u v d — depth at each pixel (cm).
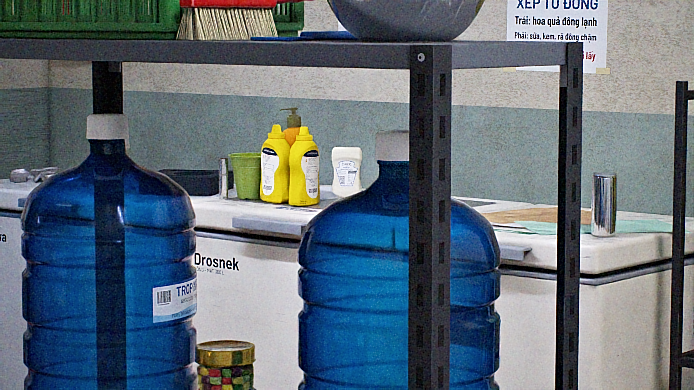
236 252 405.0
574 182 218.4
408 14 207.0
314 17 470.0
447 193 197.7
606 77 408.8
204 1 223.1
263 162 413.6
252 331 403.6
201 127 503.5
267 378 401.6
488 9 430.4
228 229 405.9
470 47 199.8
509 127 429.1
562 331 223.3
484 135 434.5
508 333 353.4
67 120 544.3
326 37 230.6
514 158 428.9
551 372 347.0
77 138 541.8
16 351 471.7
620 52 405.7
